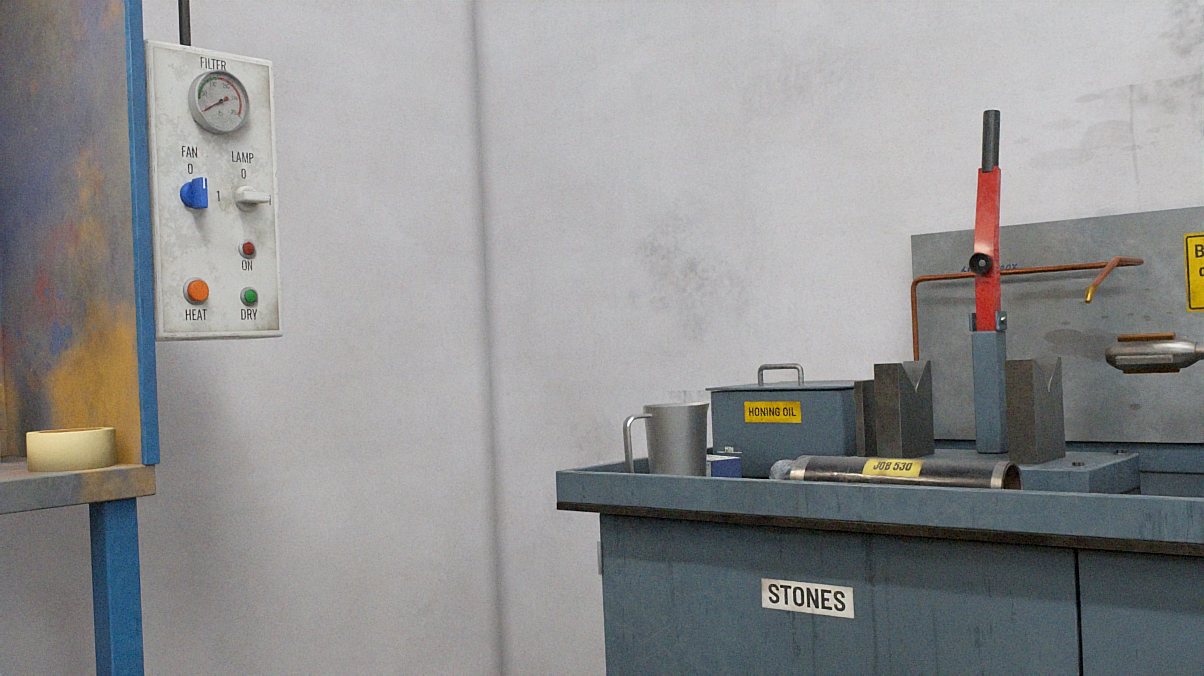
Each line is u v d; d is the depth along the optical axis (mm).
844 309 2261
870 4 2211
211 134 1649
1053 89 1997
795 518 1565
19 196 1761
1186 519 1255
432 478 2735
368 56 2641
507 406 2847
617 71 2606
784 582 1624
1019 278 1998
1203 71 1846
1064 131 1987
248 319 1683
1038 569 1399
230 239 1666
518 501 2830
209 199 1643
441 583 2743
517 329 2820
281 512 2426
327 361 2527
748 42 2386
